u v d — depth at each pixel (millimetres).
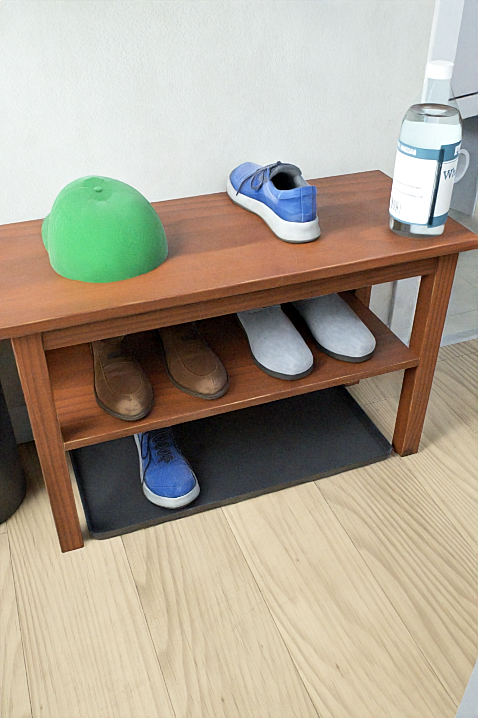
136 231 929
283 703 922
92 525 1170
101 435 1014
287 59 1116
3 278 937
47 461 1005
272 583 1078
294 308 1275
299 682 946
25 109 1018
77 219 913
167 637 1002
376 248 1007
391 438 1350
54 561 1113
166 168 1147
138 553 1126
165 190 1168
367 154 1269
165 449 1228
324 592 1064
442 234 1045
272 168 1057
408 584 1075
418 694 931
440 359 1565
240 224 1075
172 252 998
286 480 1256
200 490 1236
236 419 1394
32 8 947
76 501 1218
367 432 1361
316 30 1106
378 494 1230
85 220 911
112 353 1079
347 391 1436
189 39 1045
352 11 1109
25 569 1100
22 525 1174
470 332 1649
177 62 1058
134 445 1333
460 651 982
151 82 1061
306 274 957
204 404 1069
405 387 1234
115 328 927
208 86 1095
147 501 1215
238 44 1075
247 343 1205
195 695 931
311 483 1253
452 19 1164
